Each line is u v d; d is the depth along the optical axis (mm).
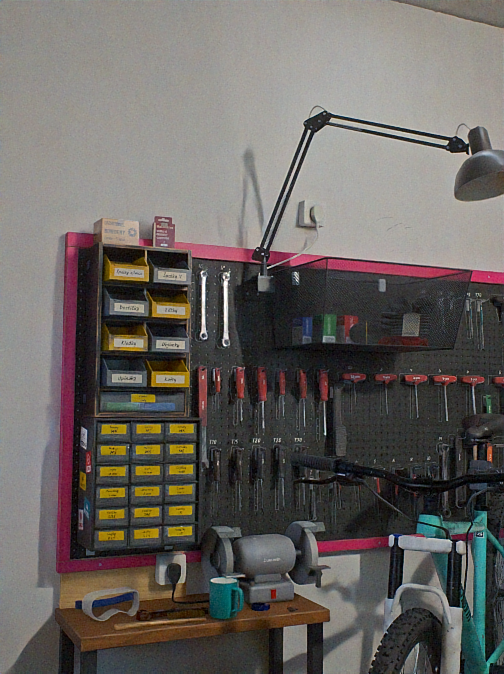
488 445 2909
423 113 3003
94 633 2095
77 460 2377
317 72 2821
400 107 2961
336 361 2763
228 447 2579
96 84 2488
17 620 2303
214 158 2639
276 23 2764
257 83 2721
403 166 2952
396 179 2936
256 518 2605
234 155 2670
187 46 2621
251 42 2720
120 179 2502
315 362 2728
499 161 2012
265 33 2744
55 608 2338
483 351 3031
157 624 2166
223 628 2216
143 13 2565
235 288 2620
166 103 2580
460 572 1812
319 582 2449
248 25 2719
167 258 2503
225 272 2609
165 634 2147
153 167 2550
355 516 2760
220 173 2645
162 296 2507
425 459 2893
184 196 2588
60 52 2447
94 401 2276
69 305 2378
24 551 2321
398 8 2982
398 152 2946
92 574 2371
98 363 2281
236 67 2691
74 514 2364
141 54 2554
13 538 2311
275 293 2649
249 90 2706
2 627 2285
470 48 3114
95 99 2484
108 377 2242
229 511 2568
